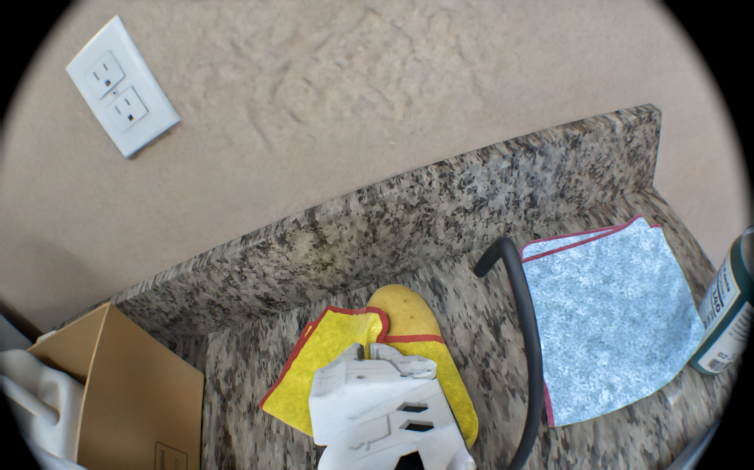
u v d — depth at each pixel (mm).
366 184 306
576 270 271
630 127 249
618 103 253
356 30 209
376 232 317
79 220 283
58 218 275
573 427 205
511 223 325
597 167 282
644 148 266
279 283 351
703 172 317
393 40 217
